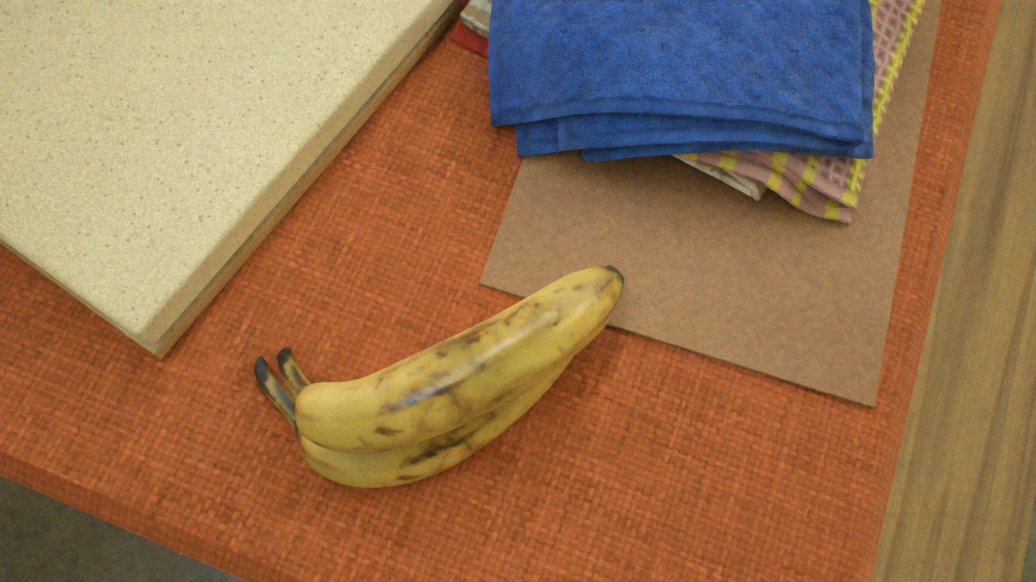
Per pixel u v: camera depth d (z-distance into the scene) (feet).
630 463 1.445
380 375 1.256
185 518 1.383
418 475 1.343
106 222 1.425
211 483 1.404
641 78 1.497
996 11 1.842
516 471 1.432
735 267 1.567
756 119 1.469
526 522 1.404
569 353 1.291
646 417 1.474
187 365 1.470
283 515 1.391
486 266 1.546
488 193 1.608
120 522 1.403
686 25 1.531
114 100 1.505
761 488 1.440
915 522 1.545
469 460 1.435
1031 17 1.950
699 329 1.523
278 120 1.506
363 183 1.604
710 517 1.420
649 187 1.616
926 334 1.671
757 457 1.458
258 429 1.437
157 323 1.401
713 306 1.539
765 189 1.572
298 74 1.540
